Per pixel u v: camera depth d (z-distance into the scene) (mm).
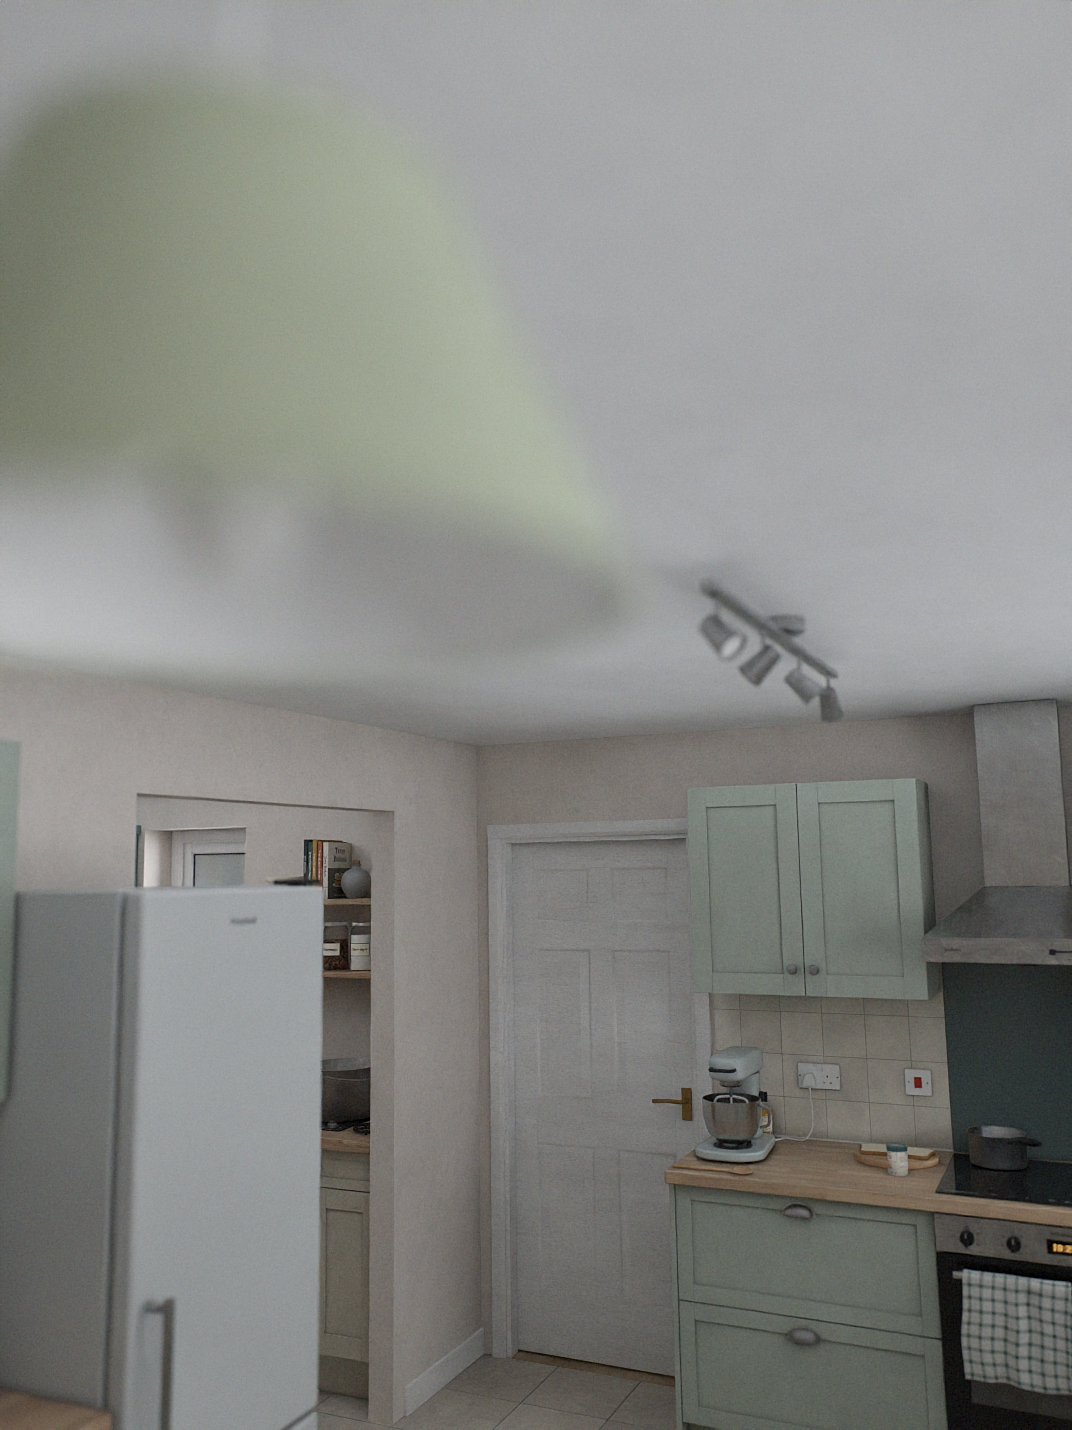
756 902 4100
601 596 511
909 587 2267
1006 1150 3765
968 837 4129
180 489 452
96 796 3061
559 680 3303
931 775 4202
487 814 4929
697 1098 4433
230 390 333
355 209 394
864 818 3977
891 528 1868
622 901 4708
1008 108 841
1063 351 1237
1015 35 769
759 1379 3683
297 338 350
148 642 603
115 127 389
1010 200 956
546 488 385
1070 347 1228
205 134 387
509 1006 4816
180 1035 2372
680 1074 4534
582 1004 4736
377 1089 4269
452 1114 4604
